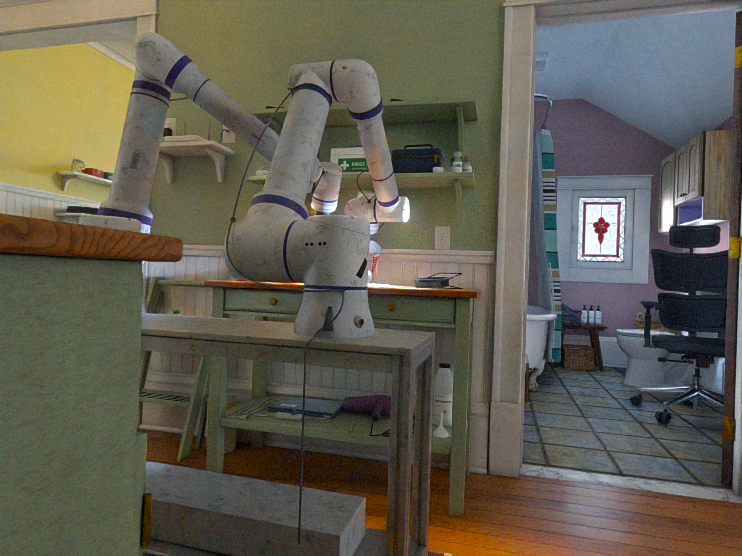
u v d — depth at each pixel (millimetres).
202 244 2476
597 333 4674
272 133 1563
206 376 2268
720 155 3748
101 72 4258
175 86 1465
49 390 342
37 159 3695
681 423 2957
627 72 4091
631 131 4926
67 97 3933
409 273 2207
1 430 309
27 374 325
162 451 2207
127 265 410
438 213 2177
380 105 1519
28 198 3635
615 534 1614
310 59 2342
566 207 5050
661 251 3500
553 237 4044
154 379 2512
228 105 1505
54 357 345
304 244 1132
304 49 2350
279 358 1055
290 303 1867
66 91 3922
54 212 3852
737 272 2025
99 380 385
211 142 2244
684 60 3504
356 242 1129
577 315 4737
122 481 413
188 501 1207
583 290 5019
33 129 3656
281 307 1877
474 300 2061
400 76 2230
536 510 1763
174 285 2451
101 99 4268
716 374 3835
